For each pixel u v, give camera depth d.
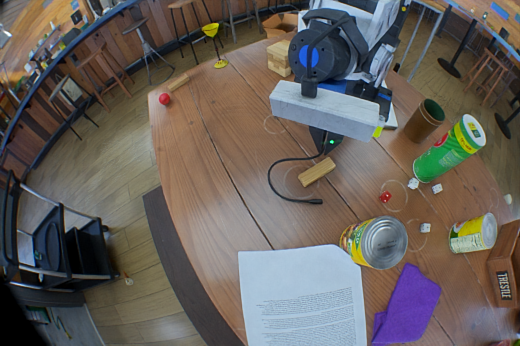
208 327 0.344
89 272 0.457
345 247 0.242
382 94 0.433
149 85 1.709
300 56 0.168
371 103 0.130
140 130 1.350
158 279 0.723
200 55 1.949
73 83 1.199
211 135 0.399
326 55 0.149
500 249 0.154
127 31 1.072
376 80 0.352
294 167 0.355
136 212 0.955
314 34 0.147
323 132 0.276
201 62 1.854
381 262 0.172
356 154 0.367
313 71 0.167
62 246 0.305
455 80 1.776
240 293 0.227
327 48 0.145
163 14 1.629
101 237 0.679
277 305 0.216
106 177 1.083
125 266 0.720
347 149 0.374
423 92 1.566
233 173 0.349
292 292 0.229
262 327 0.190
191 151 0.377
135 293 0.623
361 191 0.323
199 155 0.371
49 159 1.139
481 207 0.261
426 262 0.228
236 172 0.351
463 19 2.488
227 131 0.404
